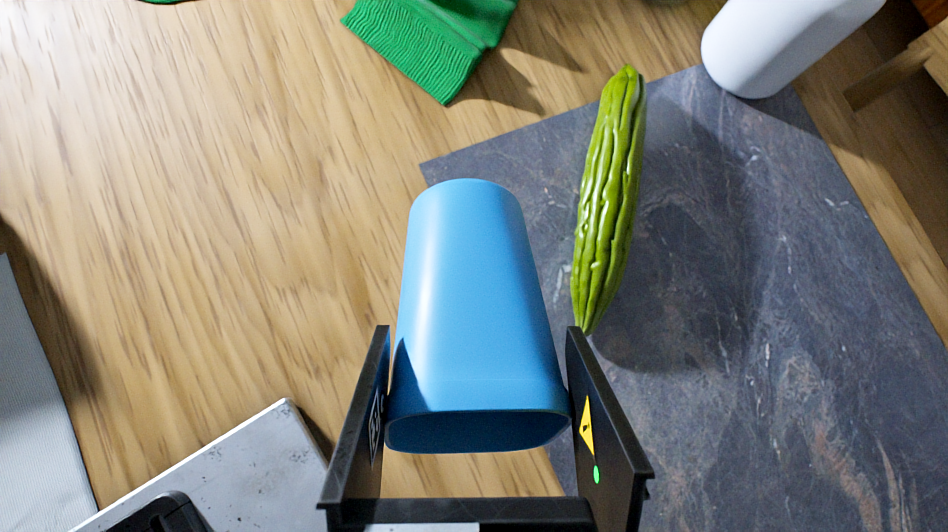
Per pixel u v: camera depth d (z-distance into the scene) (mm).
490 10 359
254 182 332
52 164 318
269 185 333
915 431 351
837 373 353
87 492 280
